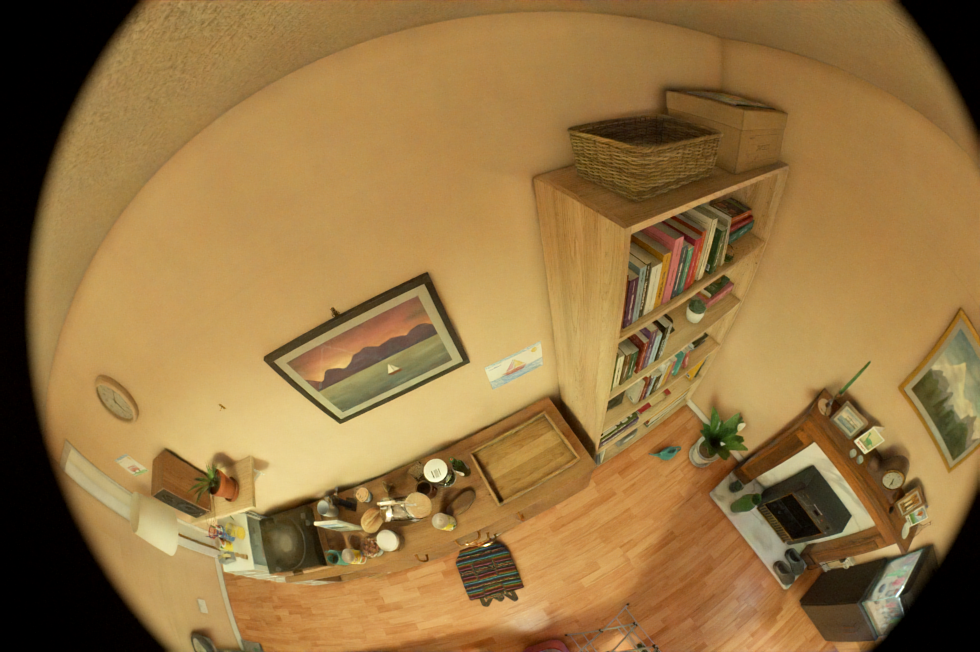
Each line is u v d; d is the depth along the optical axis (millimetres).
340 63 392
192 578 693
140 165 159
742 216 936
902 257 416
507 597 1322
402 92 496
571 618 1169
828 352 856
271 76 295
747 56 623
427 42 443
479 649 1045
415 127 560
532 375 1377
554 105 661
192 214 381
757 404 1379
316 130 457
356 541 1070
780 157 767
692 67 718
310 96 405
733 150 624
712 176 663
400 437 1215
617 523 1582
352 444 1097
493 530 1330
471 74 531
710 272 895
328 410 900
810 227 780
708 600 1028
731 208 953
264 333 647
